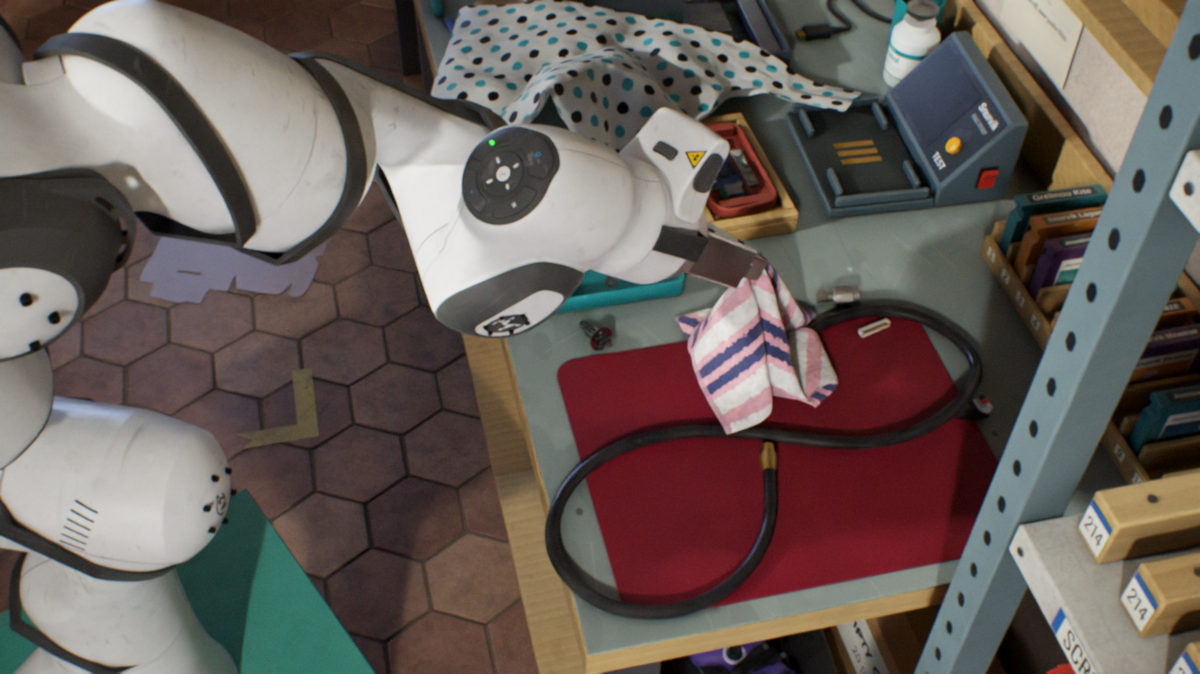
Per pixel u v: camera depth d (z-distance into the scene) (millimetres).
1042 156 1378
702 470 1114
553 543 1049
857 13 1607
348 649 1186
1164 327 1151
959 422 1157
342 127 719
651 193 916
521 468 2030
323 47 3089
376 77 854
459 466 2244
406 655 1993
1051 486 793
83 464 845
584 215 857
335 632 1198
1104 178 1287
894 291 1272
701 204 954
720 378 1138
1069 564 796
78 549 861
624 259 925
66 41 625
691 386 1179
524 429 1171
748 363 1123
